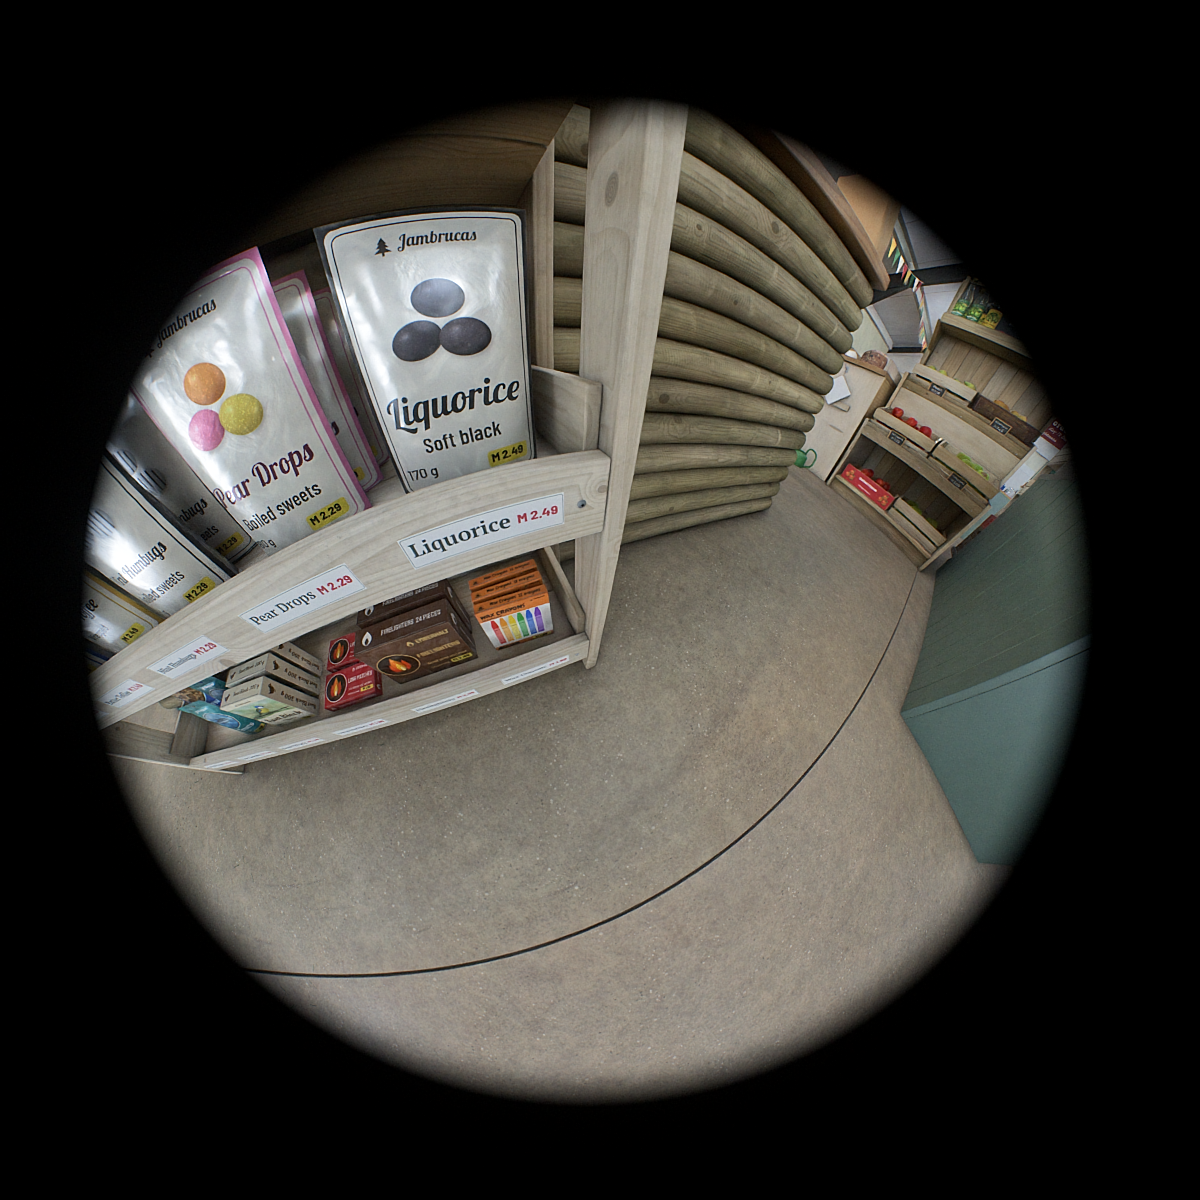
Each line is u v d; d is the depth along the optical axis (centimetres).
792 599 63.0
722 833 31.1
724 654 52.5
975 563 47.1
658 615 57.9
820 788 33.3
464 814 32.1
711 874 26.8
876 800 28.9
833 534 88.4
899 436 69.9
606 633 54.7
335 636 38.0
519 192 7.2
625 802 35.4
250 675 19.7
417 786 33.6
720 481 63.4
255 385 5.3
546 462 14.8
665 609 59.0
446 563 16.5
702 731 42.7
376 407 11.1
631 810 34.5
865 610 62.2
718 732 42.4
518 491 14.8
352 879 20.5
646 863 28.9
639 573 65.2
